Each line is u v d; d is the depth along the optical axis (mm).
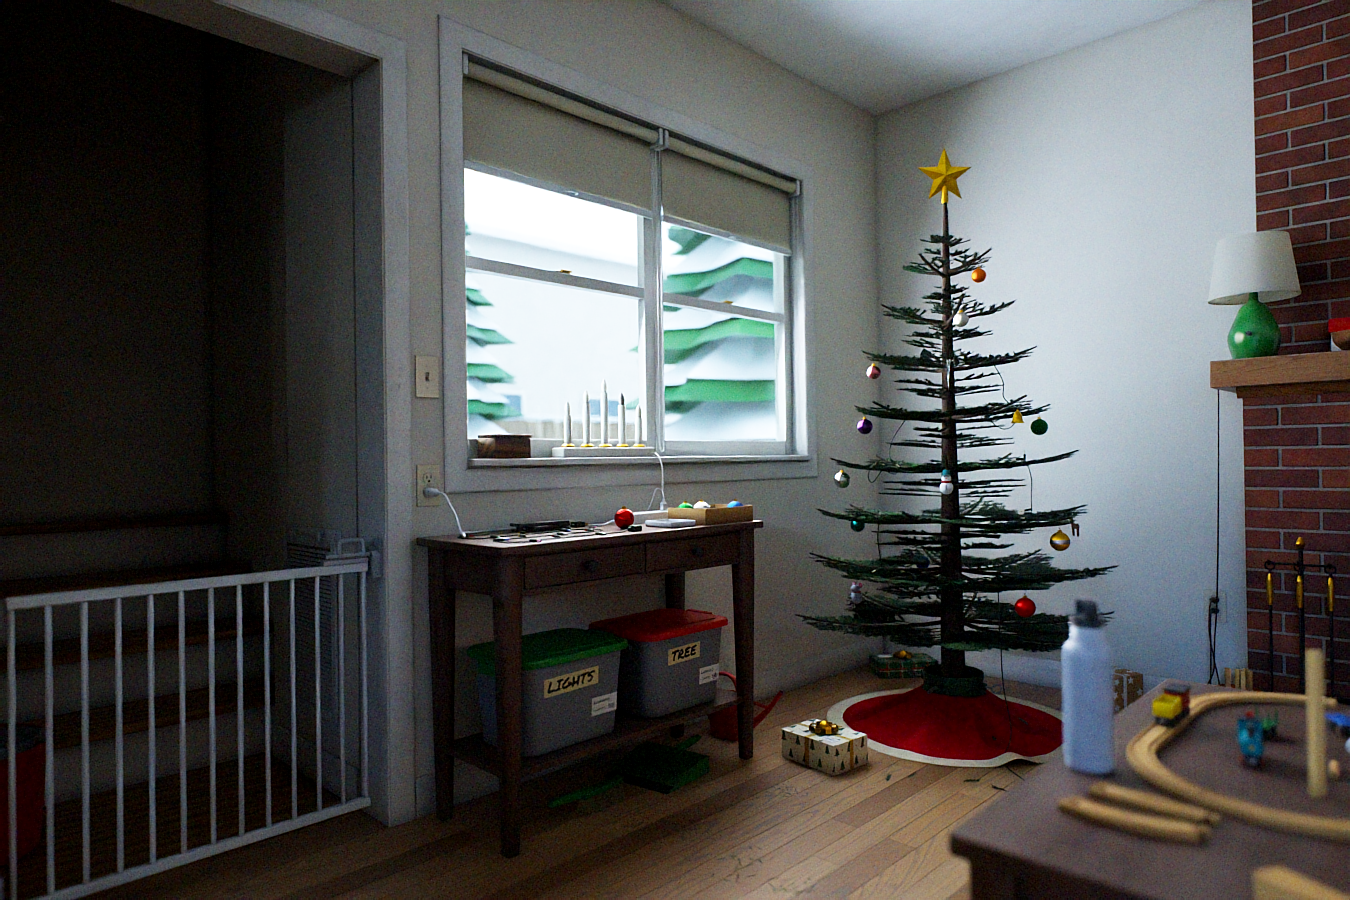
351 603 2375
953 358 3016
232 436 3400
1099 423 3322
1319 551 2604
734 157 3307
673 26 3041
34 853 2095
